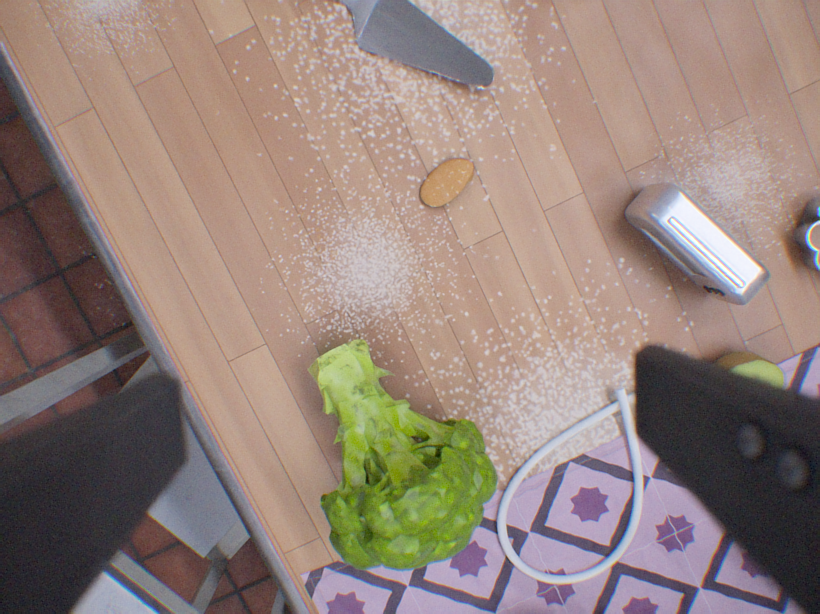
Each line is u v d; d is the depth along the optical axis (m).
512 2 0.547
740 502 0.071
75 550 0.069
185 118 0.556
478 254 0.575
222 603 1.610
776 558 0.065
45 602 0.062
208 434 0.620
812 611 0.059
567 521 0.609
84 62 0.549
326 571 0.613
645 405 0.099
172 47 0.548
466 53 0.539
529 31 0.550
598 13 0.549
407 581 0.615
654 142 0.564
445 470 0.467
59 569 0.065
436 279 0.578
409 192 0.567
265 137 0.559
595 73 0.556
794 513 0.061
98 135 0.557
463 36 0.550
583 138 0.563
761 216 0.574
